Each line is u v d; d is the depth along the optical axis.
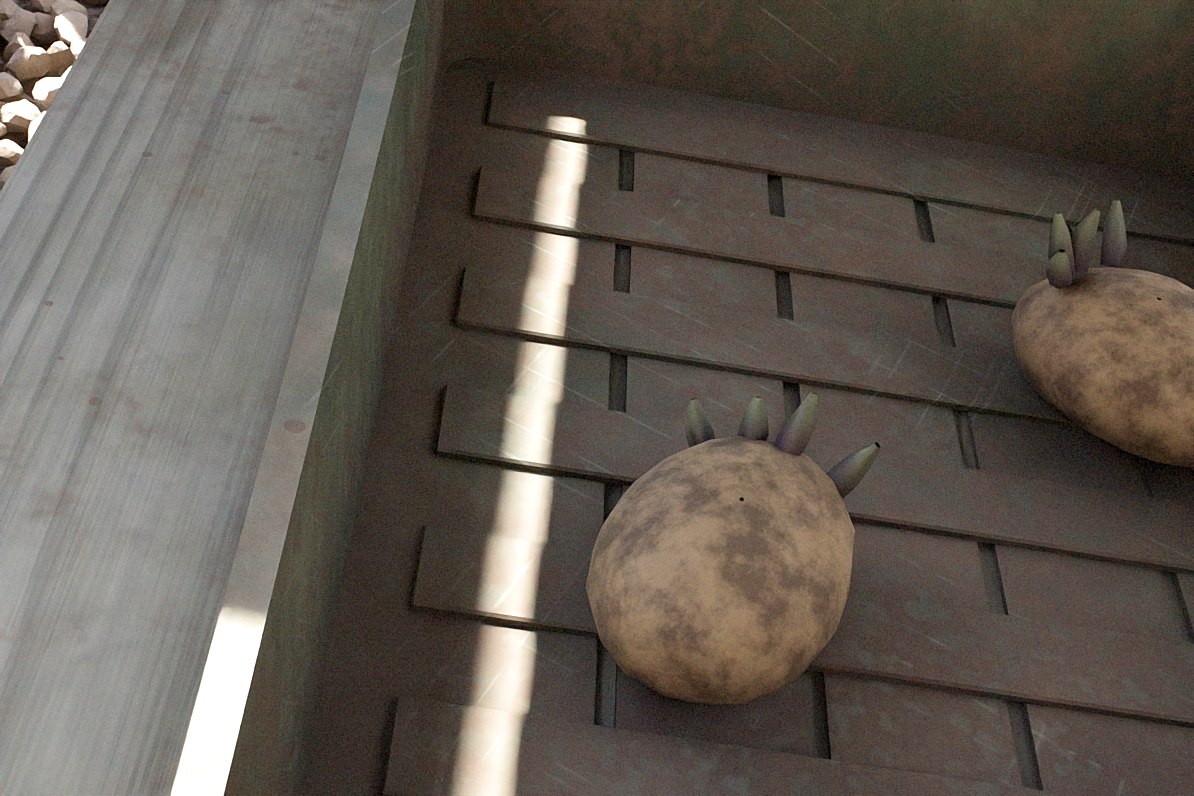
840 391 0.419
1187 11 0.499
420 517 0.363
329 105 0.481
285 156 0.459
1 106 0.824
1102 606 0.377
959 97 0.513
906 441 0.409
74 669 0.322
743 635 0.312
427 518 0.364
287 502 0.284
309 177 0.453
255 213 0.438
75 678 0.320
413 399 0.391
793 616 0.316
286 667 0.286
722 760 0.326
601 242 0.450
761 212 0.473
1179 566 0.389
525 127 0.482
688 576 0.313
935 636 0.359
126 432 0.371
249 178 0.449
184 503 0.358
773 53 0.508
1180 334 0.398
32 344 0.387
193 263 0.418
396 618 0.341
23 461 0.360
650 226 0.455
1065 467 0.411
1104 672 0.359
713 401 0.408
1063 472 0.410
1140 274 0.414
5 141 0.792
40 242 0.415
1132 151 0.521
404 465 0.374
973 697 0.351
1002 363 0.435
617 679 0.339
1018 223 0.490
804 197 0.482
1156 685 0.359
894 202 0.488
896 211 0.484
